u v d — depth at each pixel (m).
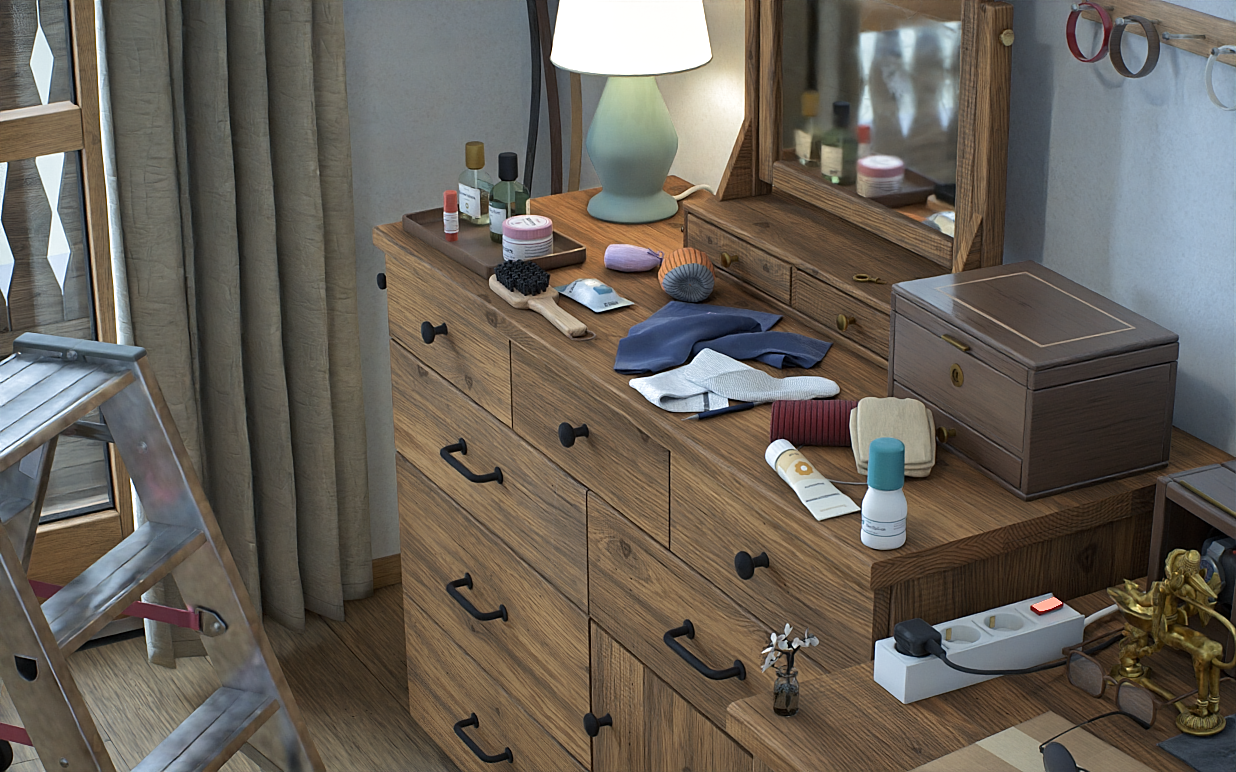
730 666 2.464
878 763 1.992
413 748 3.483
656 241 3.051
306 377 3.609
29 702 2.689
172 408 3.478
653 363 2.602
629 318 2.773
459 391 3.002
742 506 2.369
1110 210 2.503
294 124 3.437
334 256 3.586
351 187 3.540
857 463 2.314
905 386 2.443
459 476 3.055
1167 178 2.404
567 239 3.000
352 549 3.801
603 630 2.744
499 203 3.006
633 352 2.644
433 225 3.114
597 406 2.632
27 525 3.105
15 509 3.054
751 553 2.372
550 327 2.747
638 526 2.609
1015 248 2.678
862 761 1.996
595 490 2.682
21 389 2.868
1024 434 2.242
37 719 2.695
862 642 2.206
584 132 3.629
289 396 3.660
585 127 3.622
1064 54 2.518
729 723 2.099
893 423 2.339
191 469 2.985
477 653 3.127
